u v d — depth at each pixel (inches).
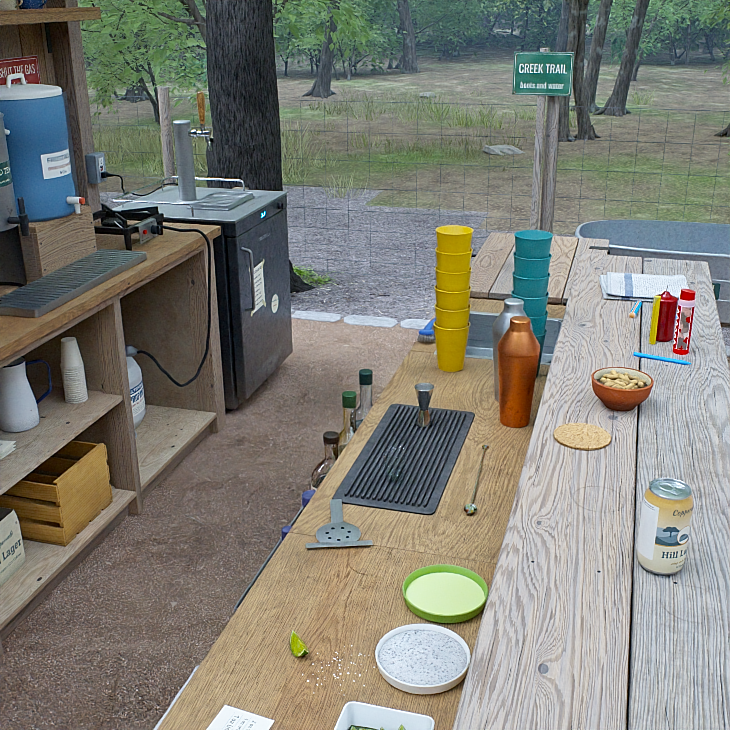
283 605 57.17
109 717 97.49
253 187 221.61
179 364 157.32
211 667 51.94
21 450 113.07
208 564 123.62
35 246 119.97
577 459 61.30
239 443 156.72
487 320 108.21
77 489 122.11
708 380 73.43
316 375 184.15
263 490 141.88
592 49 567.65
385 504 68.03
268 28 215.36
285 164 391.42
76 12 132.15
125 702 99.56
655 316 79.96
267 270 168.81
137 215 144.87
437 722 47.87
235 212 158.38
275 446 155.57
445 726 47.61
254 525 132.59
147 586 119.12
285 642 53.91
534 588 48.13
